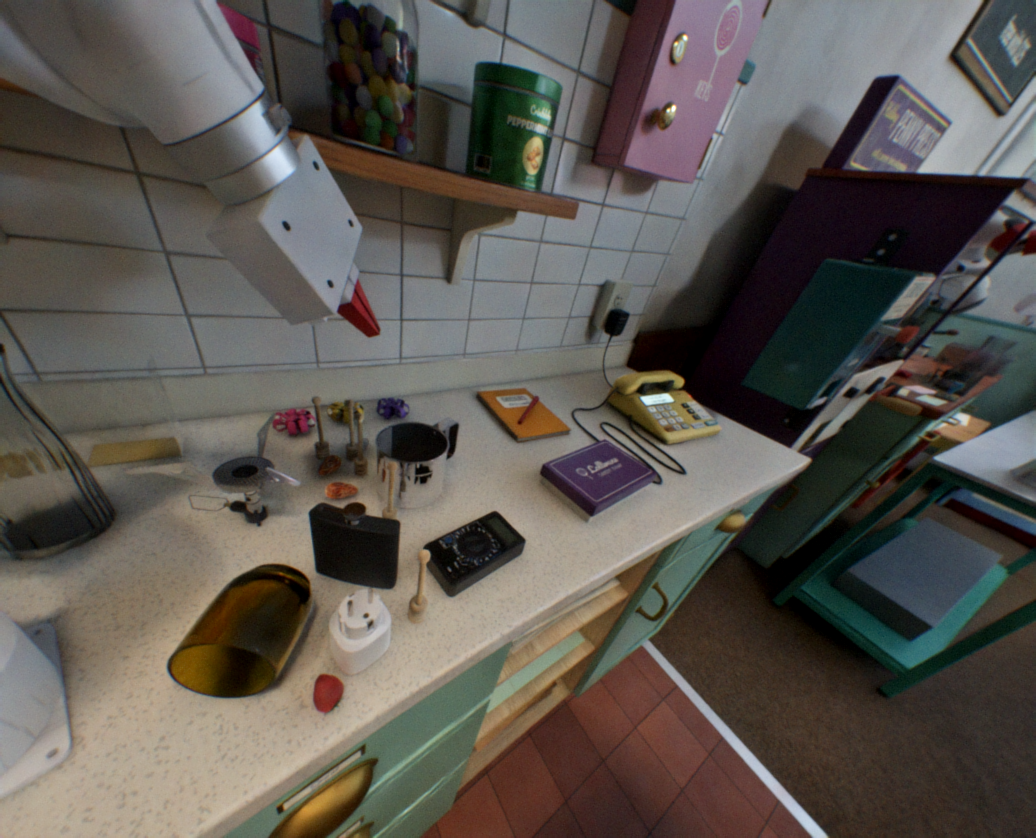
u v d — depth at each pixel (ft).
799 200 3.558
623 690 4.203
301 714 1.106
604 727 3.891
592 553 1.775
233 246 0.905
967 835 3.874
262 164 0.899
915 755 4.348
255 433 2.052
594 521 1.958
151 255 1.668
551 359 3.341
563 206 1.875
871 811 3.852
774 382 3.423
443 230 2.237
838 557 6.026
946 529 6.483
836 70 3.418
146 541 1.456
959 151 5.696
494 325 2.814
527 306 2.891
